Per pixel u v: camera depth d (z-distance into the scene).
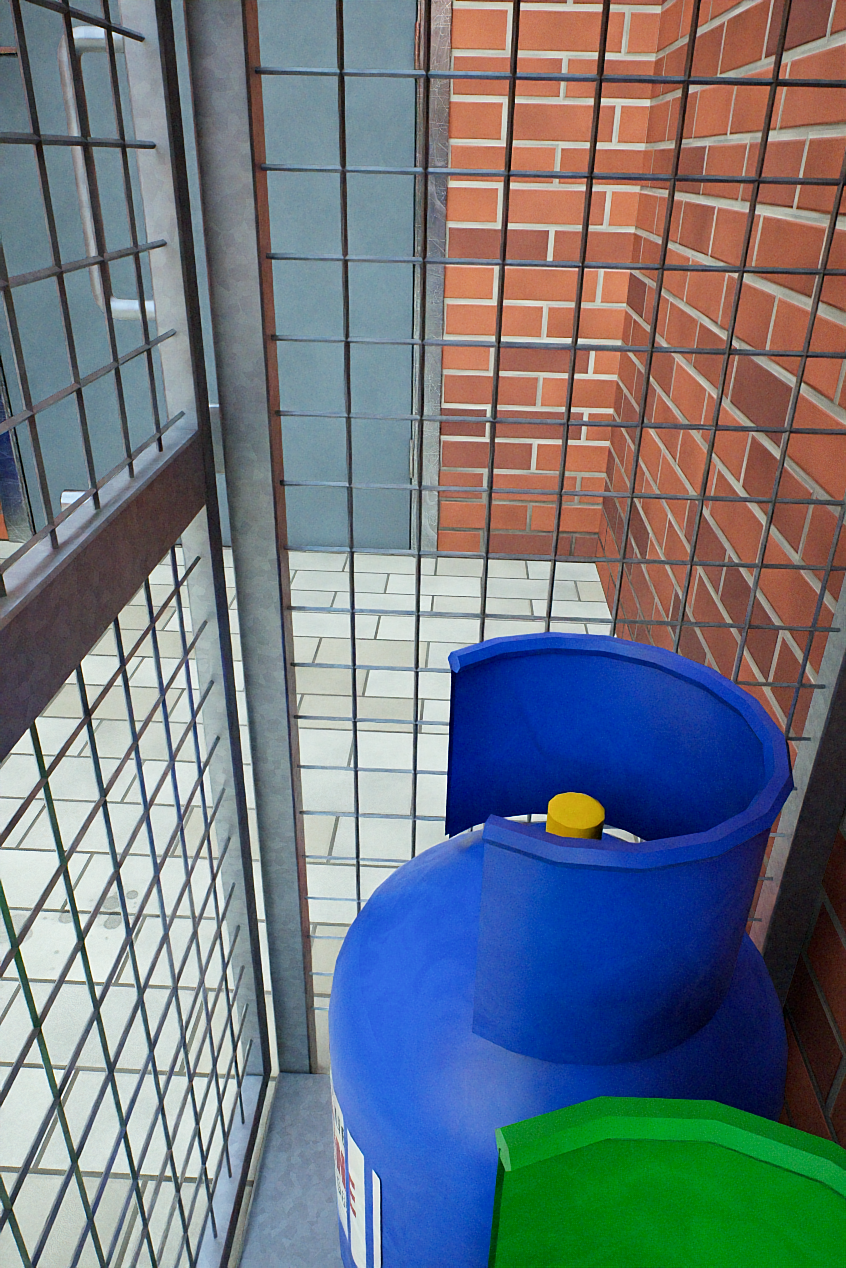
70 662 0.392
